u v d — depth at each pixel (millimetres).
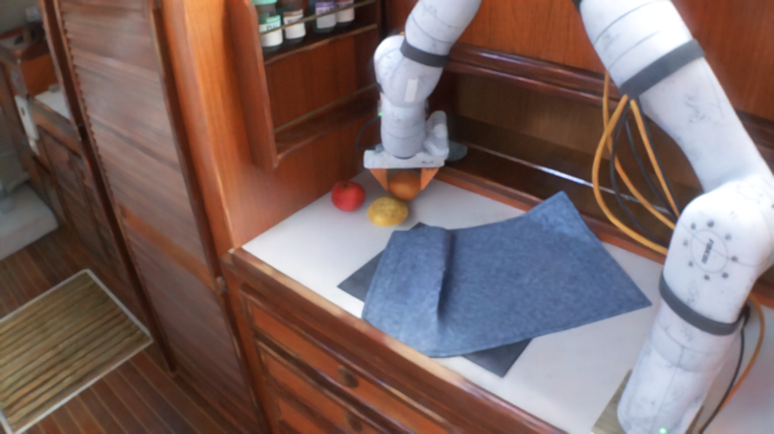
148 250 1302
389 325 770
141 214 1223
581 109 1133
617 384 659
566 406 639
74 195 1993
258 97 802
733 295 410
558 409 636
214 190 913
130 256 1439
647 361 528
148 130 977
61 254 2433
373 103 1028
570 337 737
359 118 992
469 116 1346
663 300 490
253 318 968
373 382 769
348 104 1029
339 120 967
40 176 2388
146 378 1795
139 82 906
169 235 1148
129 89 949
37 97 1958
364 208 1039
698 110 443
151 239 1248
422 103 803
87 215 1977
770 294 720
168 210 1077
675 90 442
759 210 395
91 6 923
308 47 829
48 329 2010
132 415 1655
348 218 1013
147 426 1620
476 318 770
